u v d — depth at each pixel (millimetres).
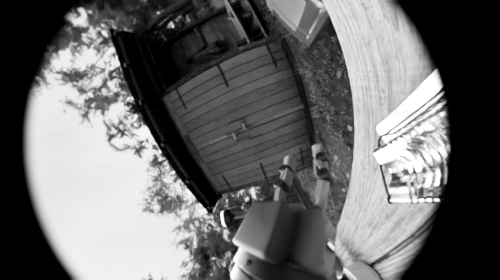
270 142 1551
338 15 63
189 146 1661
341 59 540
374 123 85
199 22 1420
